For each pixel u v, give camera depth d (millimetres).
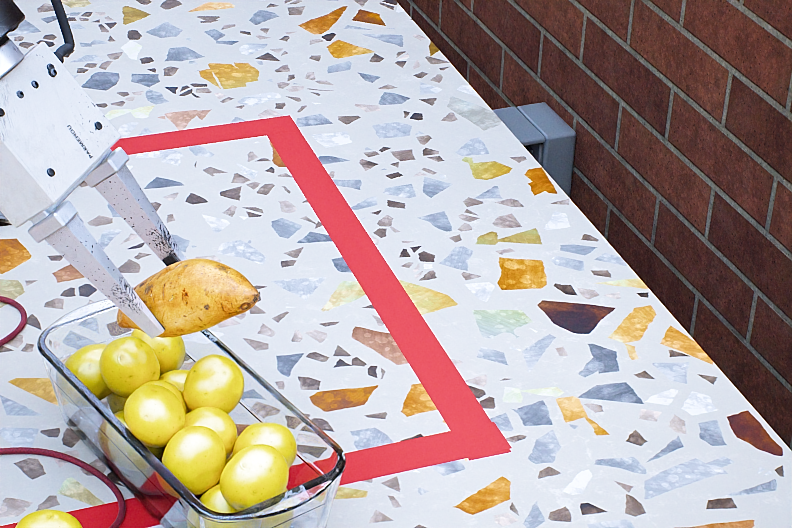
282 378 1465
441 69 1972
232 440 1284
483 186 1750
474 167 1783
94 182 1266
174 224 1669
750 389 2030
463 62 2651
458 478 1361
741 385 2048
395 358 1494
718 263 2048
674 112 2082
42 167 1188
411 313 1553
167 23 2052
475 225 1686
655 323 1553
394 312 1554
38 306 1543
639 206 2206
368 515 1321
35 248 1624
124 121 1842
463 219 1694
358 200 1719
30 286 1570
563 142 2330
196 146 1801
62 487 1336
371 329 1530
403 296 1576
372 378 1469
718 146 2002
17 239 1637
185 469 1231
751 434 1421
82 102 1242
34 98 1208
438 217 1696
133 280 1584
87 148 1228
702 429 1424
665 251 2163
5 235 1642
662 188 2142
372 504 1332
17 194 1193
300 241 1650
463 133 1844
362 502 1333
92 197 1706
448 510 1329
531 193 1742
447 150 1811
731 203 1997
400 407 1436
